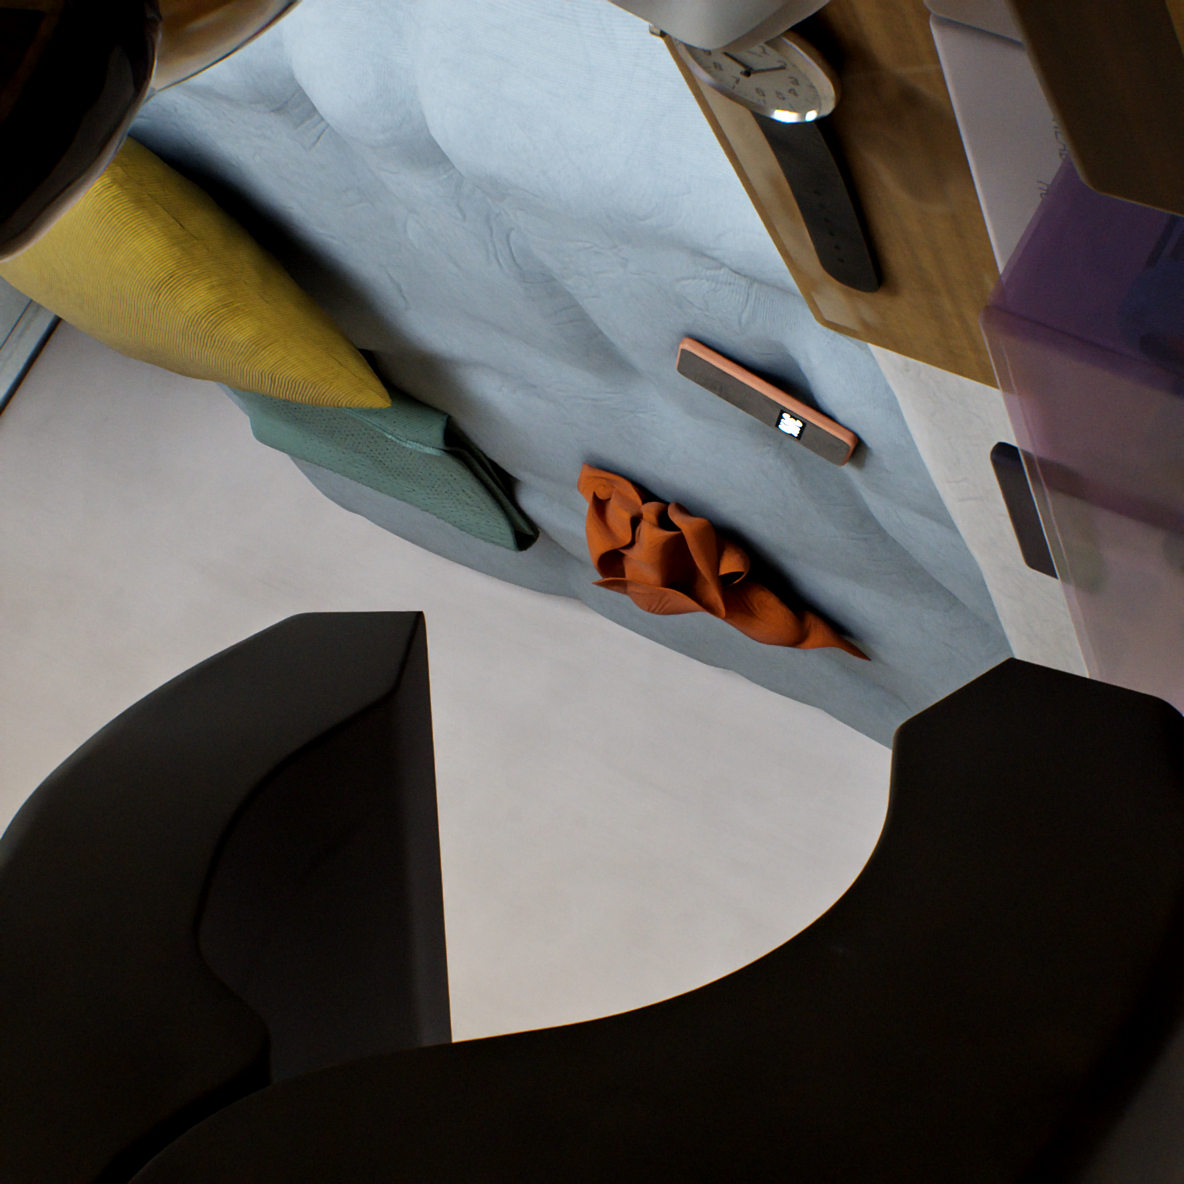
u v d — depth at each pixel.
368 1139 0.153
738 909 3.046
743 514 2.294
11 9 0.225
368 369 2.252
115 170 2.025
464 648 3.310
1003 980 0.166
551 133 1.728
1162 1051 0.162
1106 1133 0.155
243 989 0.189
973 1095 0.155
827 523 2.199
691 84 0.589
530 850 3.167
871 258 0.625
